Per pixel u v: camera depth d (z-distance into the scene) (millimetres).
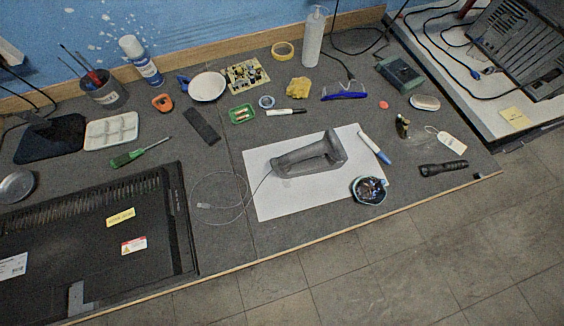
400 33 818
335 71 748
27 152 635
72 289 461
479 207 1325
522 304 1105
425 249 1236
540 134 1215
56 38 588
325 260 1231
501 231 1262
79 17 563
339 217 545
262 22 750
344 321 1106
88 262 452
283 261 1235
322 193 568
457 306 1114
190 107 700
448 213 1316
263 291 1175
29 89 686
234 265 505
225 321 1120
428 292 1146
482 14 708
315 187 576
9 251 465
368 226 1301
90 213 496
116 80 672
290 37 814
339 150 495
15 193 580
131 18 608
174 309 1147
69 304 449
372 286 1169
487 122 626
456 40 776
